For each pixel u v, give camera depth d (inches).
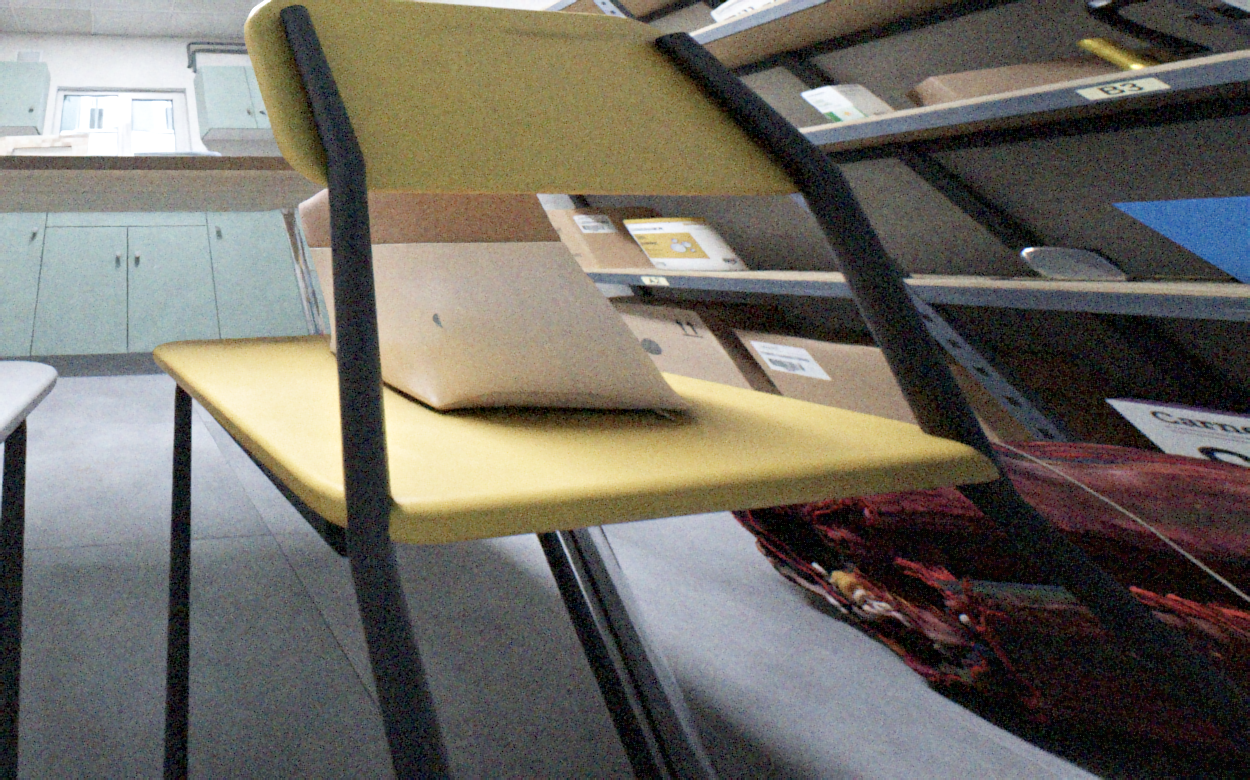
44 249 78.97
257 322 73.90
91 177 25.04
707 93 12.77
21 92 111.65
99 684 19.69
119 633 22.31
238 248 81.54
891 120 33.45
